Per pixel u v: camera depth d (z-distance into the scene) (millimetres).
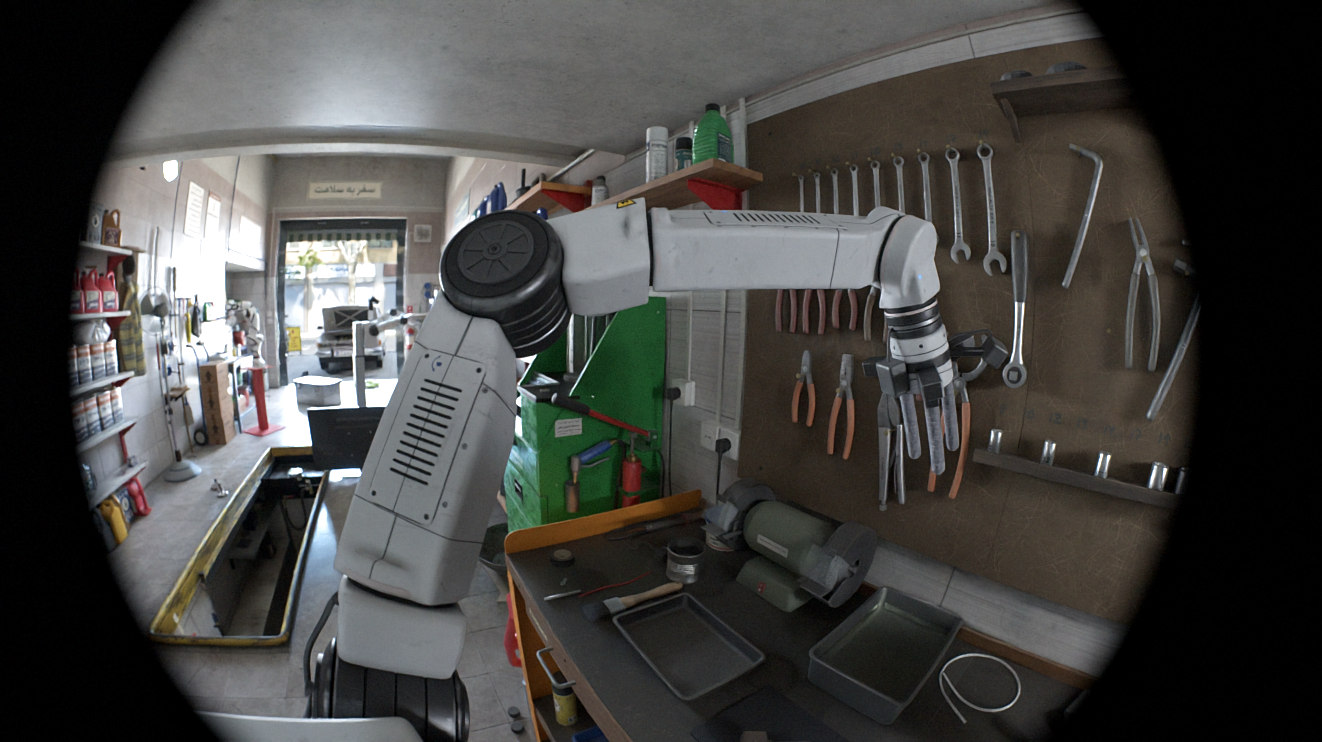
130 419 1677
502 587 1985
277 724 106
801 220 372
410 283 7304
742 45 777
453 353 305
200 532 1703
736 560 959
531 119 1225
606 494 1357
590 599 807
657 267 359
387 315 4861
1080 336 409
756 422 1042
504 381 322
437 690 215
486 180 3933
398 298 7337
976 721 353
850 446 796
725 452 1114
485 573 2101
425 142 1608
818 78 829
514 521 1551
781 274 369
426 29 666
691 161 1024
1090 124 334
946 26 526
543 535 1010
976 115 510
